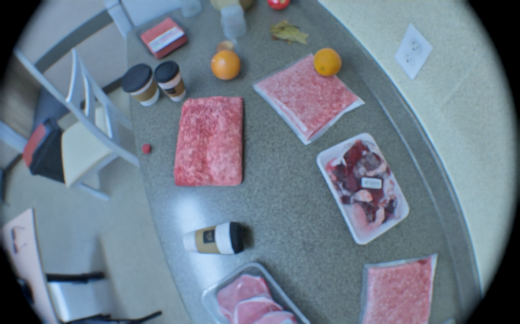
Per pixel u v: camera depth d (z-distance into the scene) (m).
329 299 0.420
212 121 0.543
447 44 0.281
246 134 0.557
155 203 0.517
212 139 0.529
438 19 0.269
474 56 0.230
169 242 0.485
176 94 0.568
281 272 0.450
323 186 0.503
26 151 1.143
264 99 0.585
